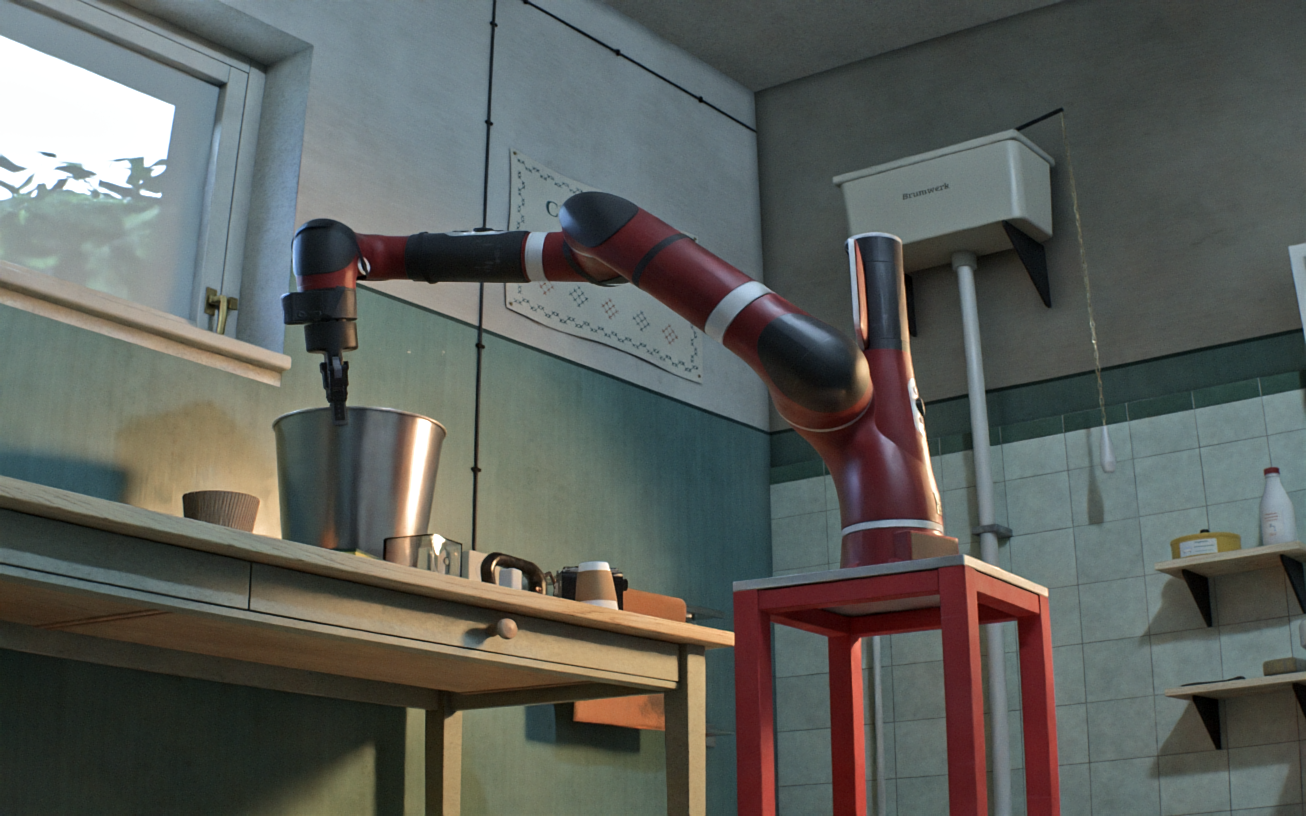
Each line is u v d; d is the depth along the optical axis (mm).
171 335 2753
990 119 4060
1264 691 3186
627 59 4086
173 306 2998
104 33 2983
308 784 2759
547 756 3245
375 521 2451
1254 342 3481
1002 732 3468
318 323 2457
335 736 2836
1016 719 3537
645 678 2579
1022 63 4051
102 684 2490
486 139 3574
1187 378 3552
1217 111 3691
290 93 3212
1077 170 3871
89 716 2455
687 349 3966
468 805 3041
